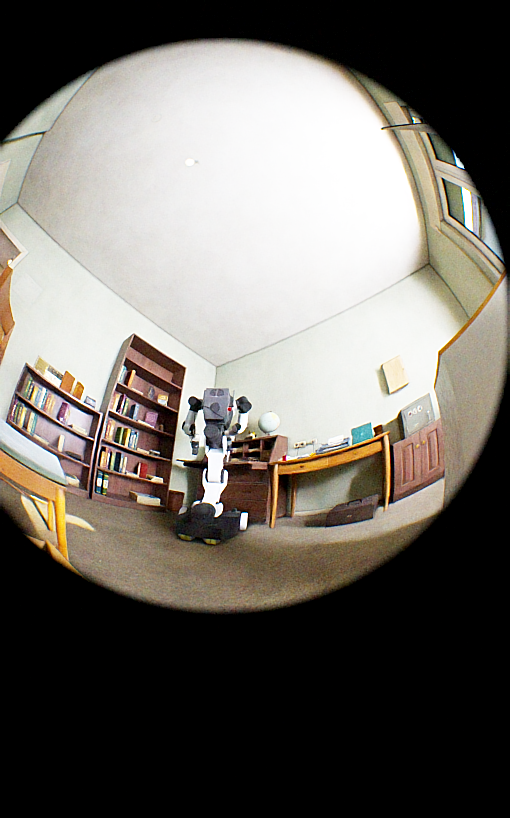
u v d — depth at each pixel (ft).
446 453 0.722
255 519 3.890
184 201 5.429
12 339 3.622
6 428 0.830
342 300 7.809
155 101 2.417
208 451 4.614
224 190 5.125
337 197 4.697
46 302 5.283
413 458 2.202
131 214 5.675
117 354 7.382
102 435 4.576
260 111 2.865
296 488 4.951
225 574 0.858
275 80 1.680
